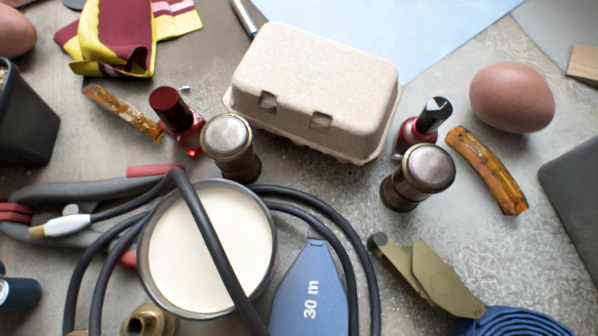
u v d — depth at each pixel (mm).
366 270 269
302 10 371
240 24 364
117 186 277
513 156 313
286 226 289
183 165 308
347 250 283
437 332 262
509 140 319
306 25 363
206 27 362
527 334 240
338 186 302
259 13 370
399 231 289
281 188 291
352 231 279
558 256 282
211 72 343
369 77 259
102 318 262
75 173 304
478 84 294
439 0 378
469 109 330
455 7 375
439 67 347
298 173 306
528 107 275
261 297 269
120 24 343
